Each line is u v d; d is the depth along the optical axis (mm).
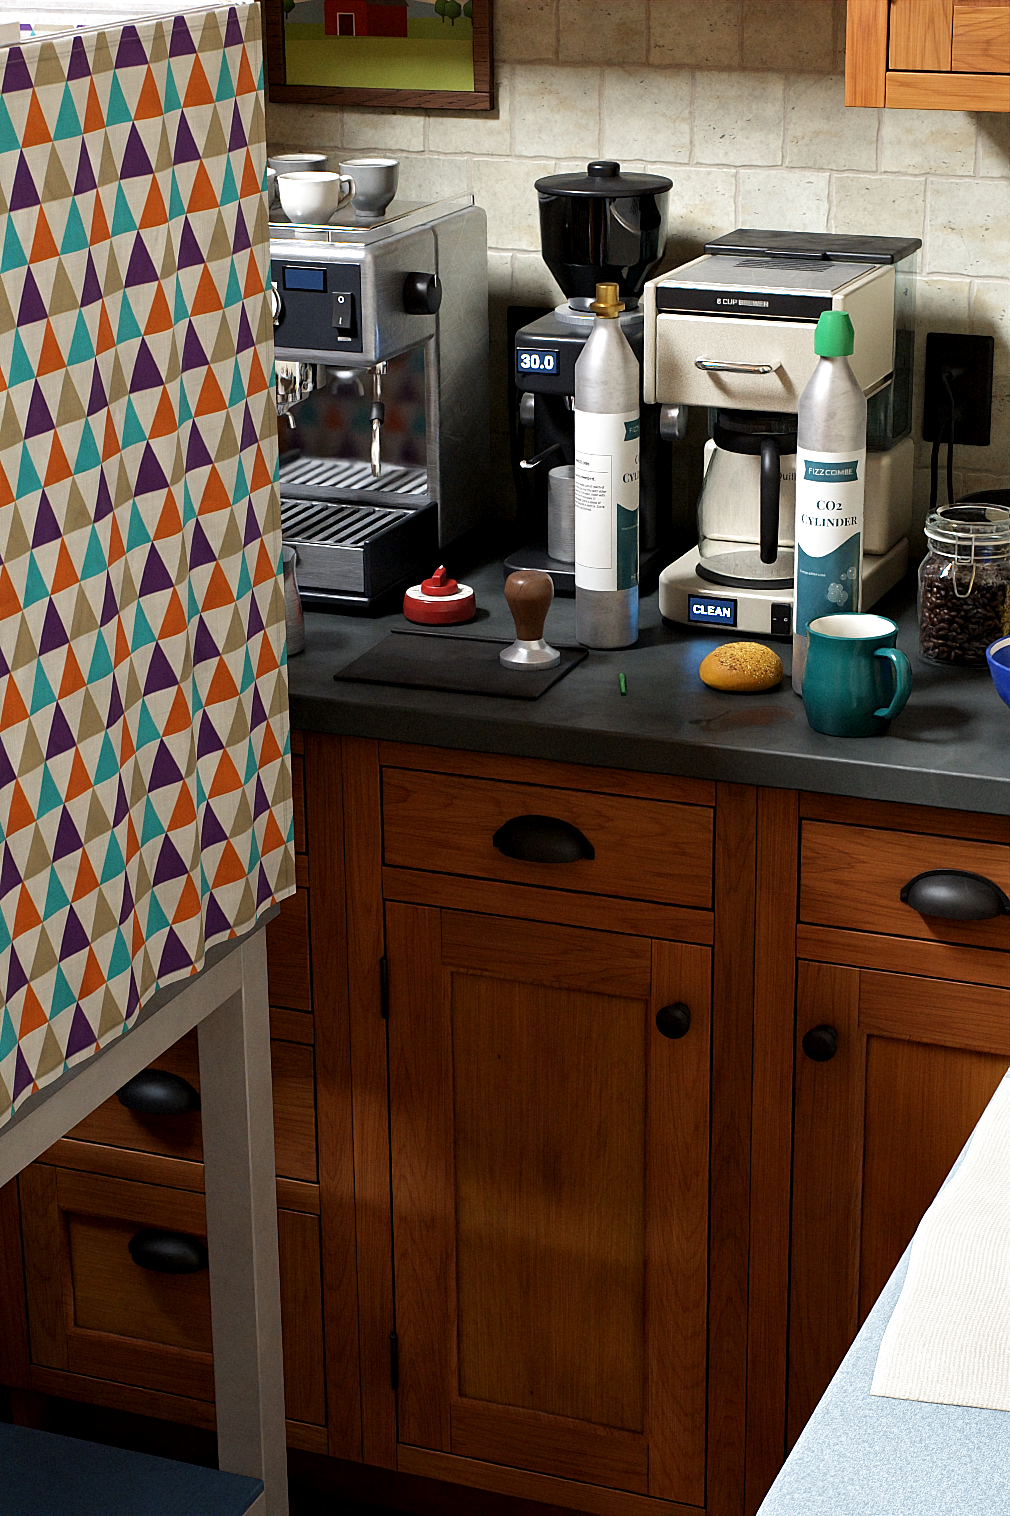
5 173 2008
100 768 2215
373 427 2904
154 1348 3031
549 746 2616
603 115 3091
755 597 2830
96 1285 3043
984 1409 1606
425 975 2768
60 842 2180
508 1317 2861
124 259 2179
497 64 3118
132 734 2273
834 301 2709
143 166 2179
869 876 2565
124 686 2249
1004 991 2551
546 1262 2825
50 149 2055
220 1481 2702
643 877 2649
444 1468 2936
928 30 2618
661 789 2615
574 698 2679
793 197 3042
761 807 2584
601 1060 2733
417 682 2713
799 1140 2671
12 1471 2721
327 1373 2955
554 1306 2837
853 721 2557
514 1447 2896
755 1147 2691
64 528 2131
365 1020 2809
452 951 2749
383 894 2758
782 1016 2639
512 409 3143
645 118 3075
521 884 2702
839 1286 2702
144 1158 2959
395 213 3023
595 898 2674
